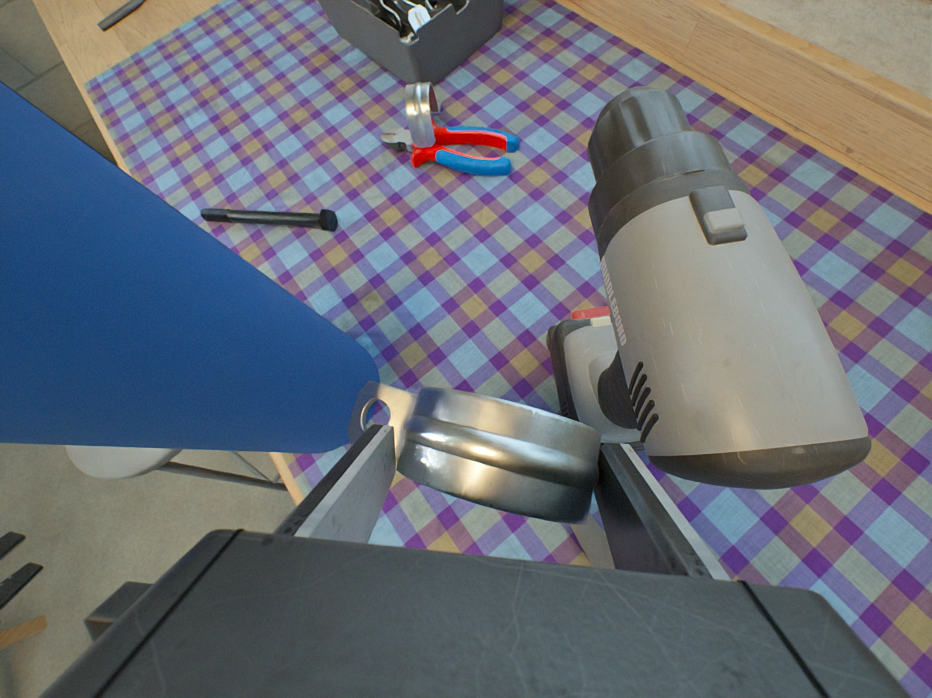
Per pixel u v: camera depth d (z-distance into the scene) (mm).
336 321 385
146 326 134
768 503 281
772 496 282
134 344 132
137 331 131
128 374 135
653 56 453
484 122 452
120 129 543
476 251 391
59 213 107
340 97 503
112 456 675
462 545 299
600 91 444
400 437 143
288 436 251
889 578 257
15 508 1336
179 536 1224
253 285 193
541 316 356
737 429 102
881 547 263
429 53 444
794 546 270
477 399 95
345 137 475
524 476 88
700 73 432
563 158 417
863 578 258
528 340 350
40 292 104
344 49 537
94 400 131
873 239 339
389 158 453
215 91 544
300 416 243
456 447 91
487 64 486
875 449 283
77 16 675
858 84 331
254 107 520
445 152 418
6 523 1321
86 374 123
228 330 169
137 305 129
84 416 134
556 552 288
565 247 379
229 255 187
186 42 597
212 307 160
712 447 105
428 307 376
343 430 309
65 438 142
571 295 360
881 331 311
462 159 411
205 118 526
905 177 346
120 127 545
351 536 87
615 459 101
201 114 530
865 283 327
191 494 1267
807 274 336
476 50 495
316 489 80
